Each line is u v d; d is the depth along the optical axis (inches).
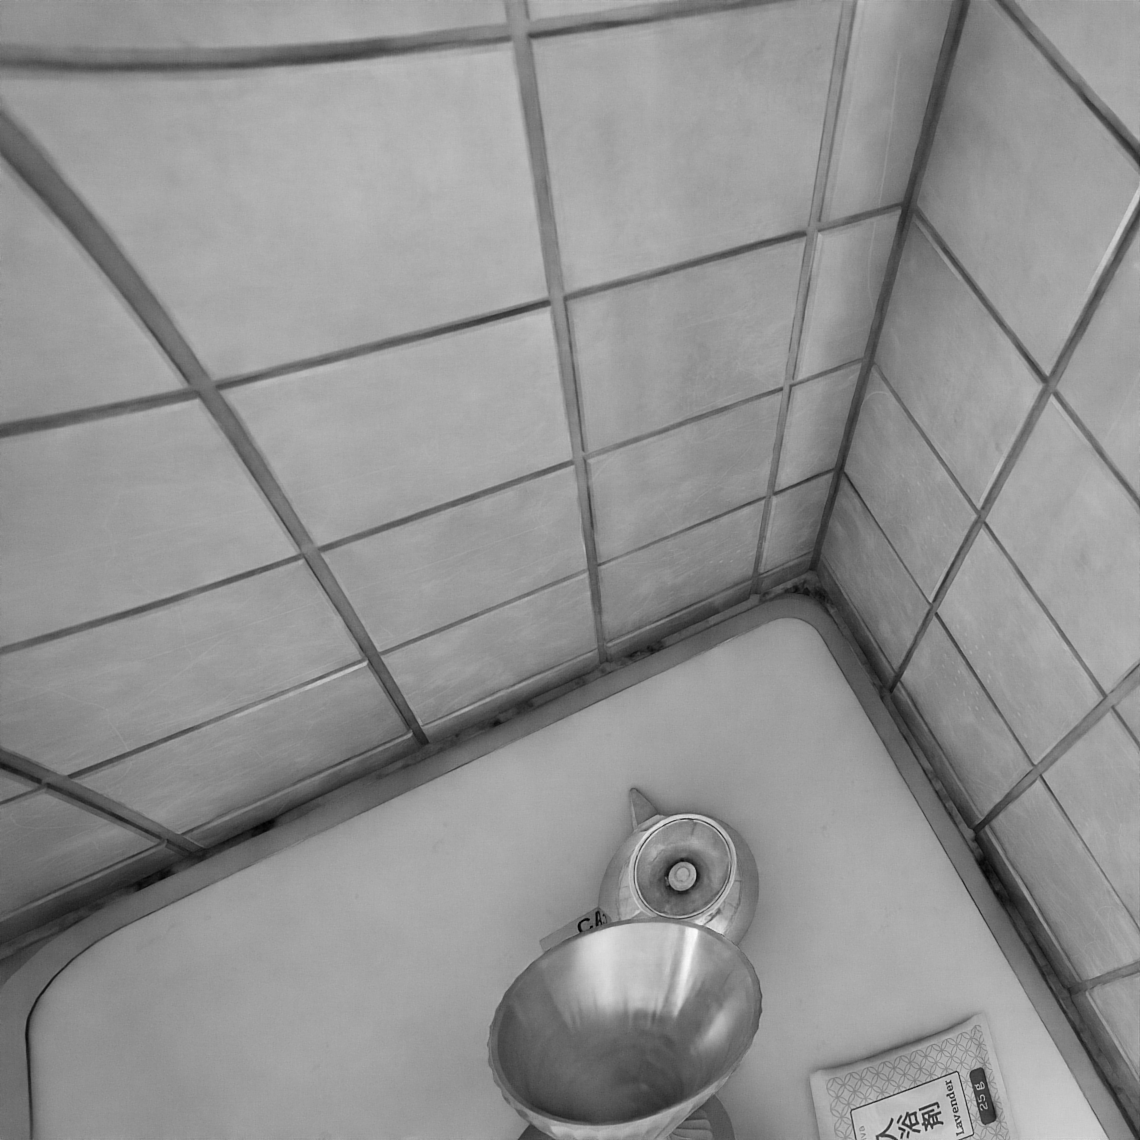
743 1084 21.83
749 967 19.60
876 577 25.20
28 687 15.62
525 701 25.31
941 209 16.80
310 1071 20.53
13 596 14.08
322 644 18.51
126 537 14.08
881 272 18.73
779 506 24.36
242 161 10.79
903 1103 21.99
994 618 20.68
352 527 16.31
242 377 13.07
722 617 27.66
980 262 16.42
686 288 16.04
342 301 12.75
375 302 13.02
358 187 11.65
